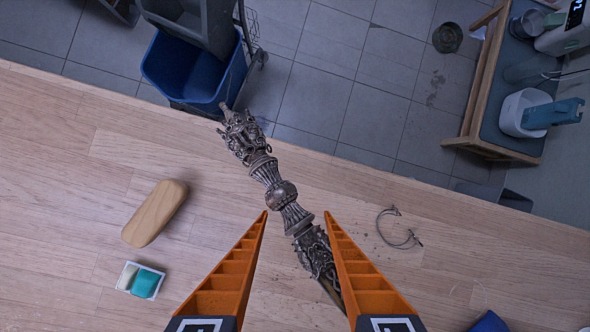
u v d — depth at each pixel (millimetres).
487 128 1063
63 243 271
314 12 1250
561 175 1018
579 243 350
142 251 280
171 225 285
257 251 146
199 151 290
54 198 270
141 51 1148
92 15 1125
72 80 275
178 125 287
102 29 1129
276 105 1219
